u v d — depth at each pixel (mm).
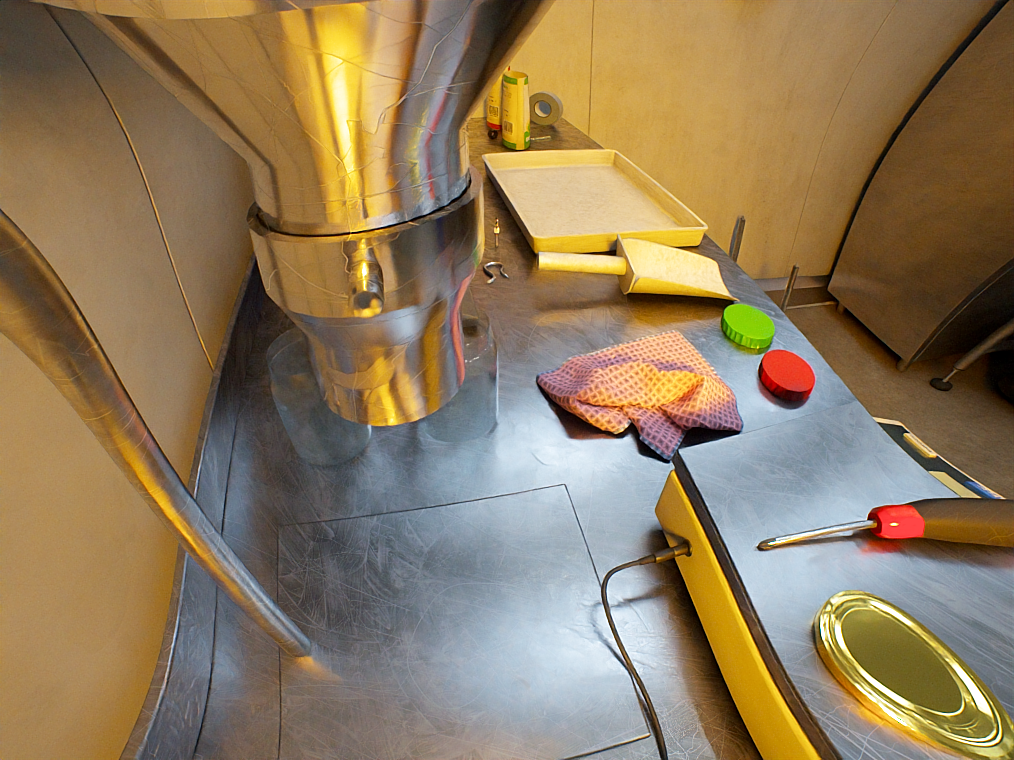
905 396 1757
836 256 2141
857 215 1892
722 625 310
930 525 283
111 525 342
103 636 310
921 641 244
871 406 1724
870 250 1859
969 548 294
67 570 290
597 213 889
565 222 860
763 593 281
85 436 329
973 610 266
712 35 1384
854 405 401
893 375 1857
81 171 357
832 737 220
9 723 258
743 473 356
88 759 297
